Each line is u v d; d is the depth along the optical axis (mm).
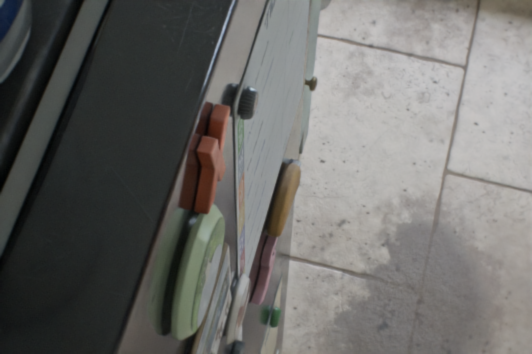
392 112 2557
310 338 2272
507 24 2691
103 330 416
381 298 2320
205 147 482
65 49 493
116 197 444
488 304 2316
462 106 2568
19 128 464
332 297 2319
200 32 487
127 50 481
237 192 654
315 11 2015
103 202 443
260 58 617
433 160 2493
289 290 2326
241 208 692
